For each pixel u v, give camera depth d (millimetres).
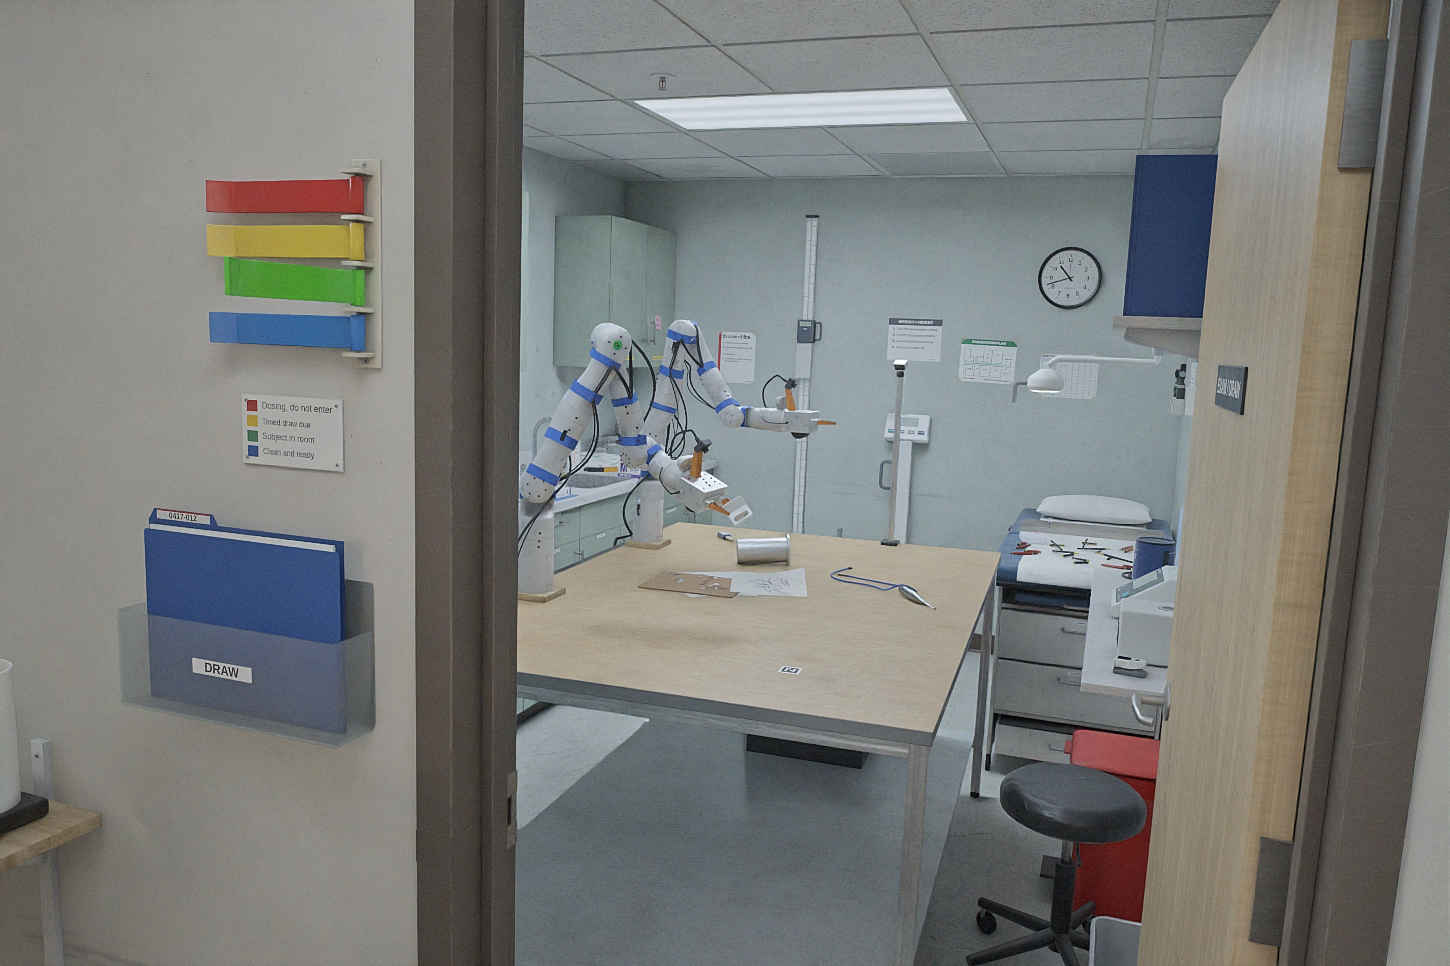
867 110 3917
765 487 5907
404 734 1257
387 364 1203
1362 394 921
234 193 1223
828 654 2413
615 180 5849
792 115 4056
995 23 2792
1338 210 992
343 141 1187
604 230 5183
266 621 1257
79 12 1296
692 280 5907
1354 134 976
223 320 1242
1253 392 1266
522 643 2406
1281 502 1050
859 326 5620
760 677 2230
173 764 1393
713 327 5899
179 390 1312
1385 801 897
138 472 1352
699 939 2421
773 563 3374
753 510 5948
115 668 1409
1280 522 1046
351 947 1326
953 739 3721
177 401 1316
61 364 1376
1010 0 2602
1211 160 1920
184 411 1314
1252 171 1411
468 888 1281
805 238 5646
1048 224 5239
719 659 2344
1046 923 2733
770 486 5897
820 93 3678
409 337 1188
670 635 2517
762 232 5738
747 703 2068
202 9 1232
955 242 5401
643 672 2233
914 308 5511
